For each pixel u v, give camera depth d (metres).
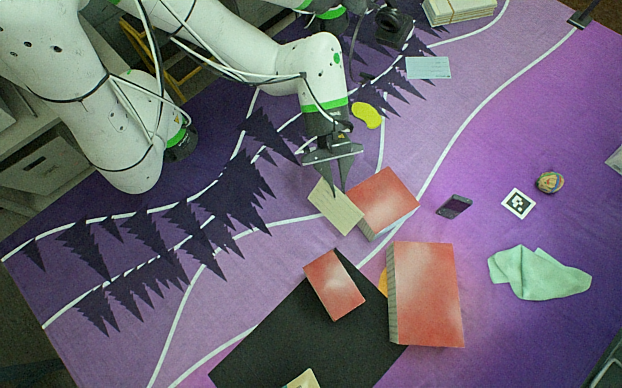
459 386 0.726
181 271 0.845
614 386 0.820
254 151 0.958
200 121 1.004
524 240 0.831
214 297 0.818
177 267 0.849
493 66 1.024
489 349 0.749
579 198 0.863
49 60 0.388
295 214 0.885
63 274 0.857
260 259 0.846
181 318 0.804
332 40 0.604
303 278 0.824
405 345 0.758
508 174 0.896
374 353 0.755
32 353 1.513
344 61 1.059
